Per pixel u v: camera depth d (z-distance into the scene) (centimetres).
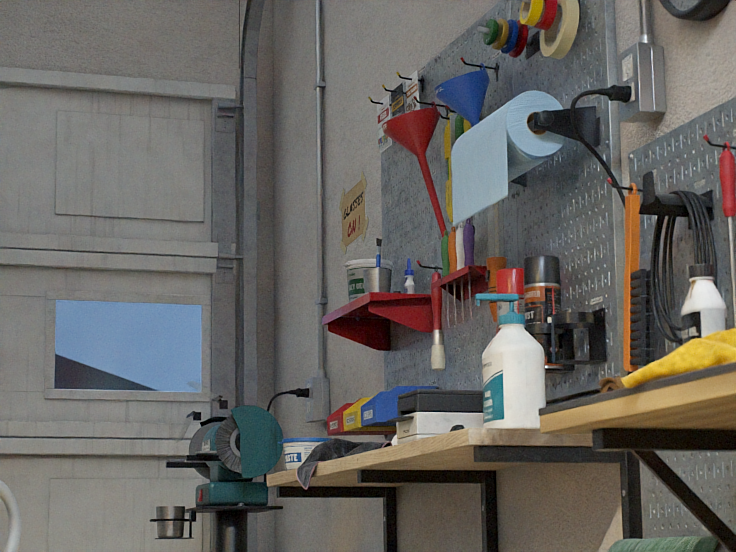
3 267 470.0
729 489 236.4
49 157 480.3
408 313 353.9
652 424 195.9
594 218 282.6
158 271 482.1
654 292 251.2
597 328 279.2
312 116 463.5
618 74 280.4
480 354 330.2
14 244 469.3
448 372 346.8
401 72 390.5
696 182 253.2
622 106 267.6
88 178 482.0
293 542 464.0
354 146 424.1
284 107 493.7
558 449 262.8
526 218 310.7
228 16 507.6
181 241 484.5
